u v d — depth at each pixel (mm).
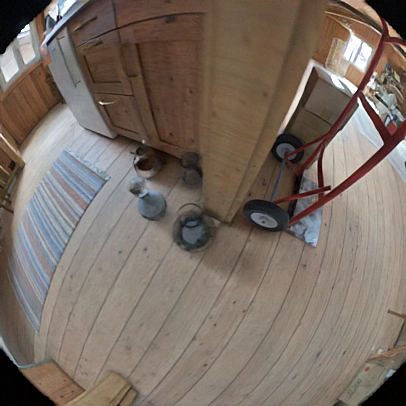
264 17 73
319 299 547
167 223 689
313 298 552
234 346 474
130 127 681
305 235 677
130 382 330
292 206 723
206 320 527
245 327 513
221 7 76
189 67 304
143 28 204
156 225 683
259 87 161
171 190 755
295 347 448
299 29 72
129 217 692
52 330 362
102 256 607
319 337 454
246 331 505
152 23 189
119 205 714
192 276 603
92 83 455
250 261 634
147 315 519
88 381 246
